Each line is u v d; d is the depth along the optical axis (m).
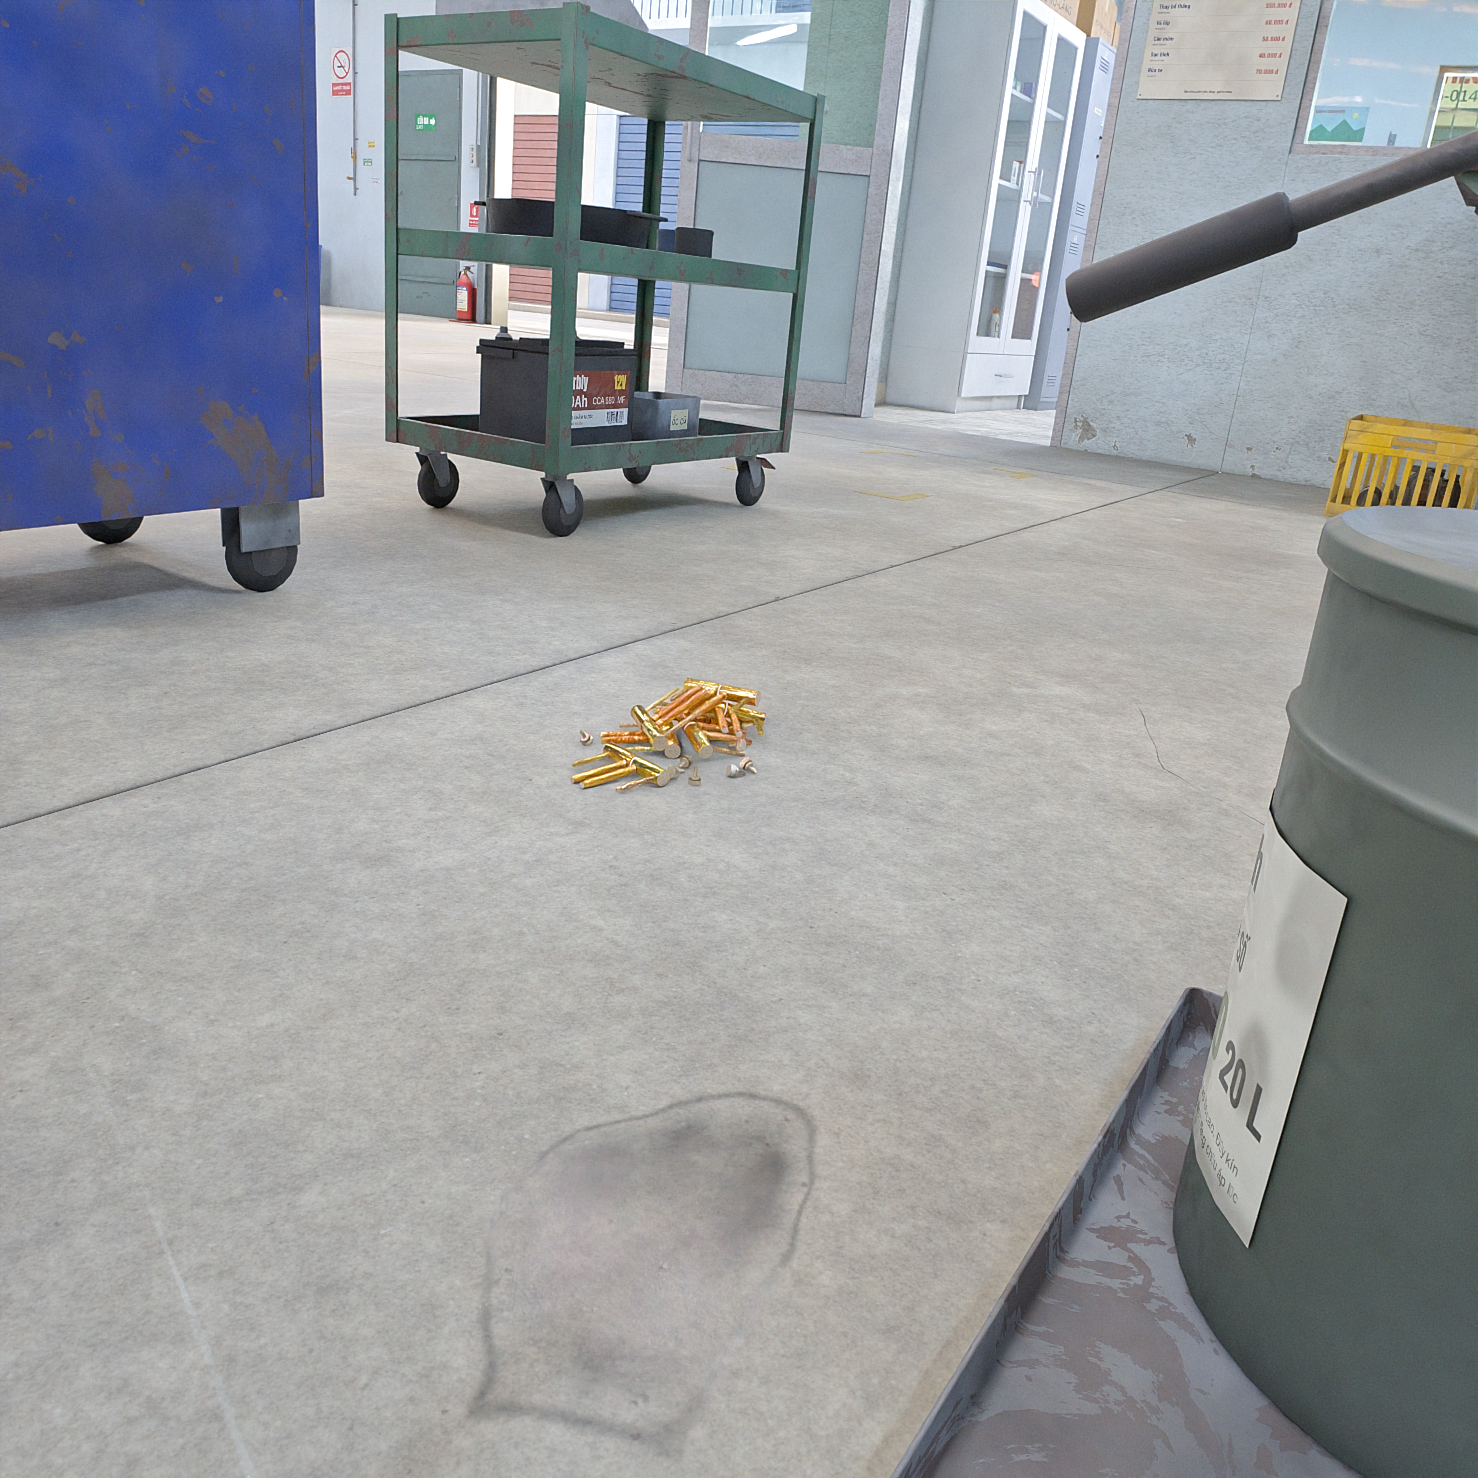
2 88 1.138
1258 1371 0.508
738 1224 0.585
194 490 1.422
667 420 2.469
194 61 1.286
